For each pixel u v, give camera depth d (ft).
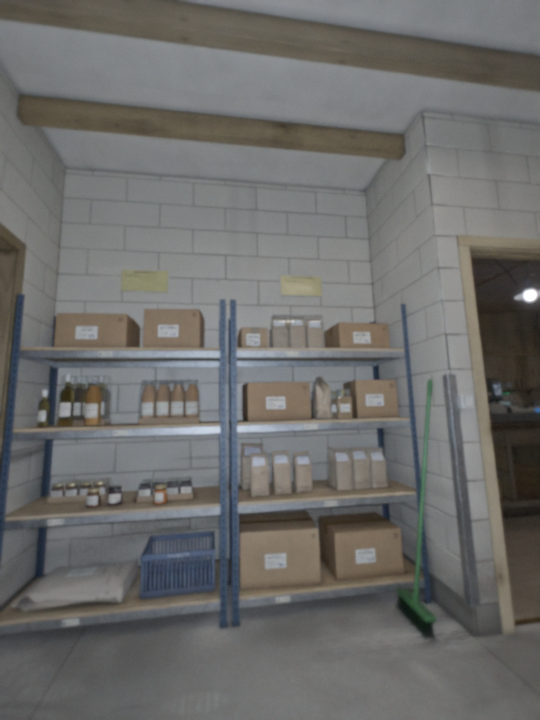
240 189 8.943
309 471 6.974
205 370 8.084
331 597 6.210
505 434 11.697
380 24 5.346
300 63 5.922
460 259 6.474
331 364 8.441
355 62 5.451
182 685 4.652
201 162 8.240
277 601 6.064
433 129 6.910
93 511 5.883
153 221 8.459
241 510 6.210
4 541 5.945
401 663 4.955
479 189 6.851
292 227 8.999
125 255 8.225
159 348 6.439
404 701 4.319
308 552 6.407
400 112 6.961
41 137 7.224
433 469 6.533
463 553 5.714
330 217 9.213
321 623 5.915
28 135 6.710
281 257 8.828
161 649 5.363
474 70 5.628
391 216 8.100
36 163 7.002
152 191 8.573
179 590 6.079
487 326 26.459
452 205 6.704
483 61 5.661
